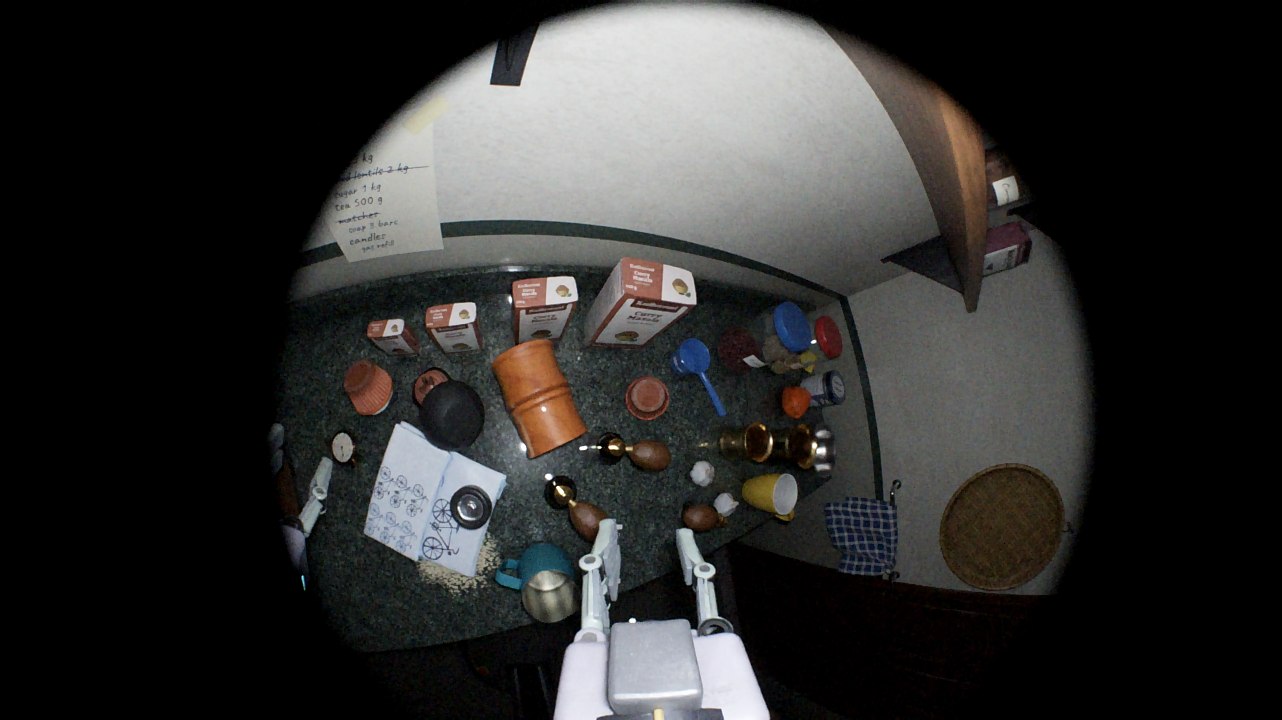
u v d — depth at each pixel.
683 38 0.086
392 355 0.275
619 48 0.089
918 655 0.622
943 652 0.534
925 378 0.592
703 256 0.458
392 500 0.254
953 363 0.516
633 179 0.251
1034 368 0.320
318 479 0.099
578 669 0.081
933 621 0.606
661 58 0.104
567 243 0.340
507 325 0.394
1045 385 0.298
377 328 0.213
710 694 0.073
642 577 0.467
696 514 0.408
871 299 0.684
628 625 0.089
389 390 0.252
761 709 0.065
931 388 0.581
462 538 0.310
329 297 0.169
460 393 0.291
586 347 0.468
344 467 0.218
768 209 0.338
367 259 0.179
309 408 0.181
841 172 0.249
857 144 0.194
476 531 0.324
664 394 0.450
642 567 0.470
